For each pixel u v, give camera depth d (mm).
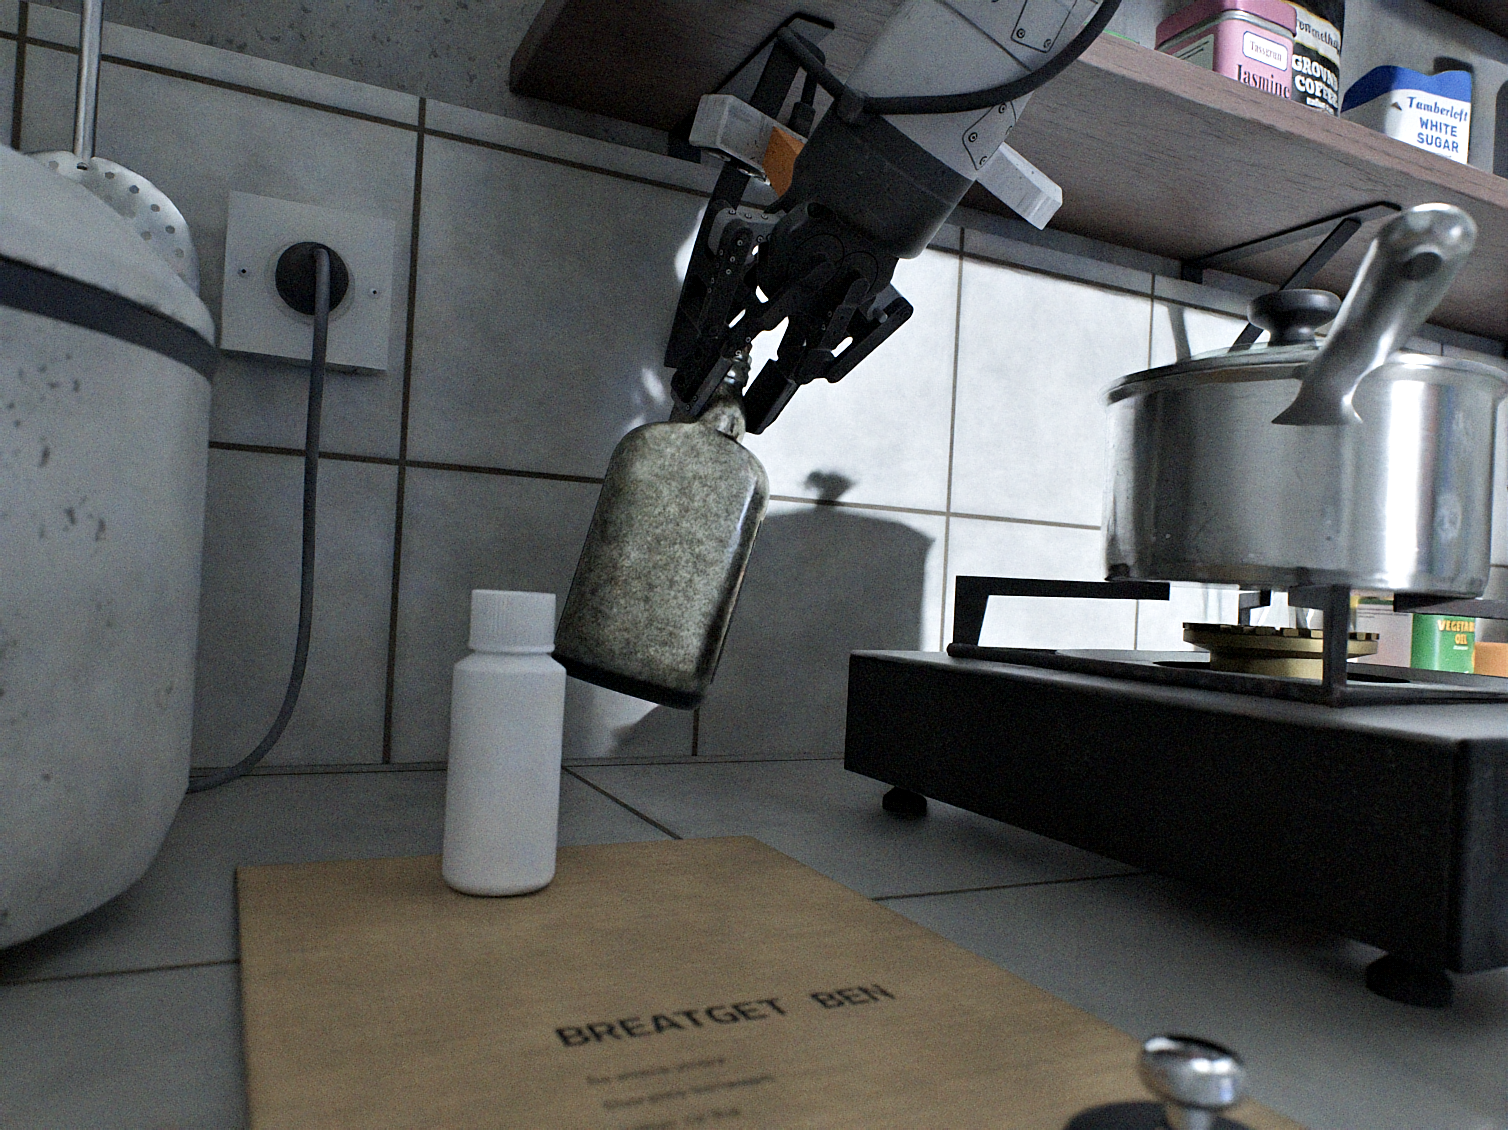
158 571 317
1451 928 305
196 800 521
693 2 560
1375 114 921
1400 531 445
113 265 289
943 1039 276
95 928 336
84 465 283
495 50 676
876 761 572
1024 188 511
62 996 284
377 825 489
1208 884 379
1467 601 503
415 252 647
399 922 345
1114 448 528
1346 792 335
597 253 697
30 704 271
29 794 272
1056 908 414
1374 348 352
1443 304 1022
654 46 608
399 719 647
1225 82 650
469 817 373
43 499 272
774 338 755
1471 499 457
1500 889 309
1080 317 879
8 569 264
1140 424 504
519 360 675
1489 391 463
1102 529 544
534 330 679
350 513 633
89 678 288
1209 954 368
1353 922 331
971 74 457
